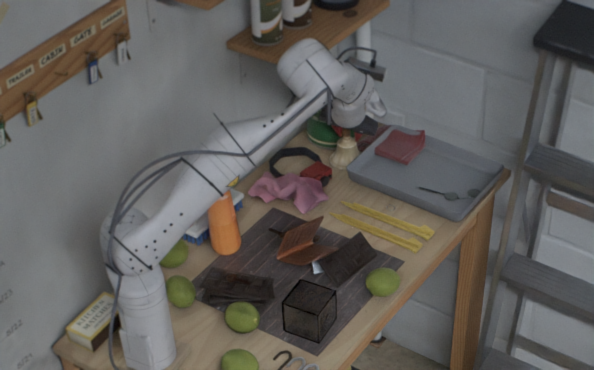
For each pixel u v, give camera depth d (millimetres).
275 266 2189
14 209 1785
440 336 3041
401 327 3105
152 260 1756
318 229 2275
